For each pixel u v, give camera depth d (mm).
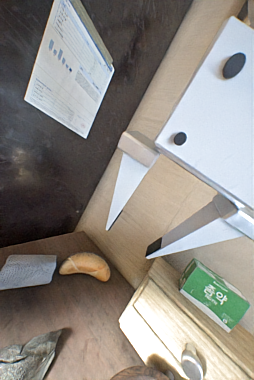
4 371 132
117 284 337
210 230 85
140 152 71
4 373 132
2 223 284
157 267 268
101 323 236
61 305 229
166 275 258
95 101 313
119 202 107
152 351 207
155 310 214
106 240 439
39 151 271
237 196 57
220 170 54
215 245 286
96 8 228
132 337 226
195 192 323
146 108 437
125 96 378
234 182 55
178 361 191
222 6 358
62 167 332
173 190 351
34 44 192
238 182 54
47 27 194
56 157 307
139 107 452
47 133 266
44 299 224
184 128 51
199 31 382
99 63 277
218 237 86
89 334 213
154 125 411
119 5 253
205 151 53
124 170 86
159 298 214
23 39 182
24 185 281
